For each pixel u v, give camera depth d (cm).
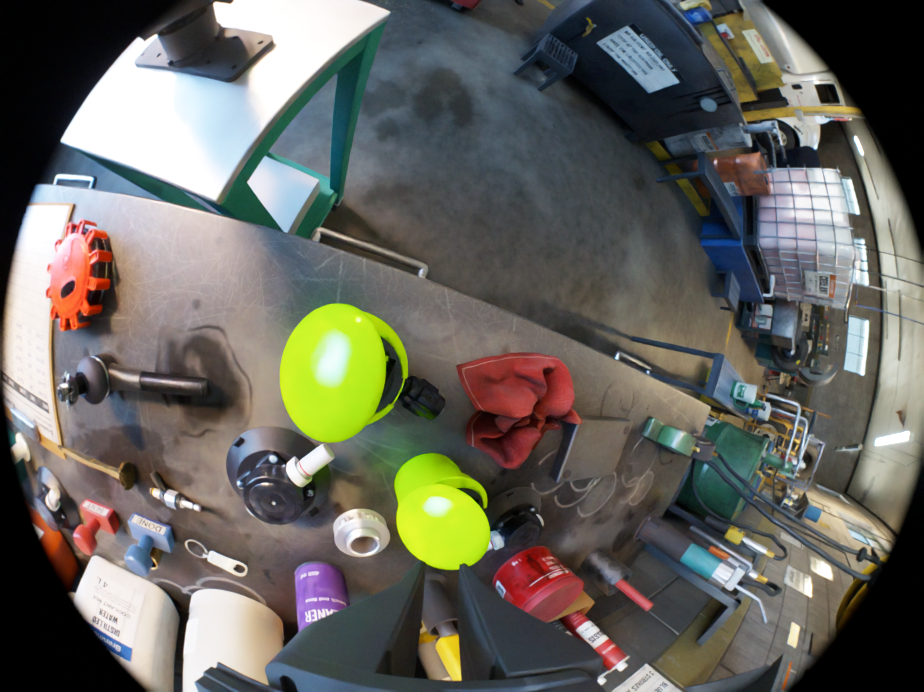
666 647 45.6
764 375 430.7
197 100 12.5
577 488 45.1
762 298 223.6
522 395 31.8
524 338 34.1
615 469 49.0
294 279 23.0
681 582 79.2
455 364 31.2
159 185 28.8
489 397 32.0
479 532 22.3
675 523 137.9
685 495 130.2
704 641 41.9
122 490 16.2
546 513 43.2
